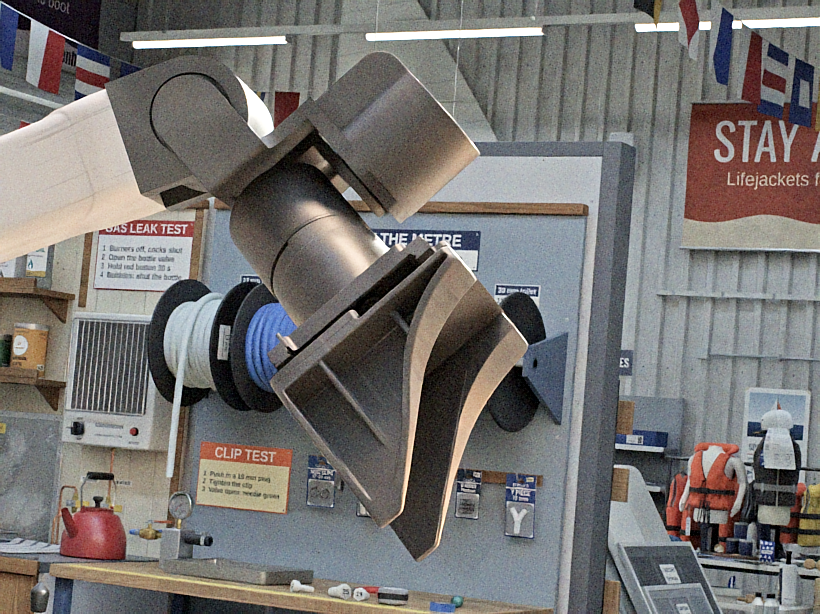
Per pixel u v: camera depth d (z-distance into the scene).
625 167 5.037
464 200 5.217
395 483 0.824
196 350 5.183
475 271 5.127
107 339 5.570
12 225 0.945
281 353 0.861
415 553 0.847
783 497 12.365
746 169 14.593
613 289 4.996
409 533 0.853
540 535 4.954
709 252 14.721
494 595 4.998
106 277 5.720
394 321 0.861
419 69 16.076
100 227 0.976
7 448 5.831
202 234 5.577
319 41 16.701
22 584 5.026
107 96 0.937
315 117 0.933
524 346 0.905
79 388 5.600
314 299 0.893
